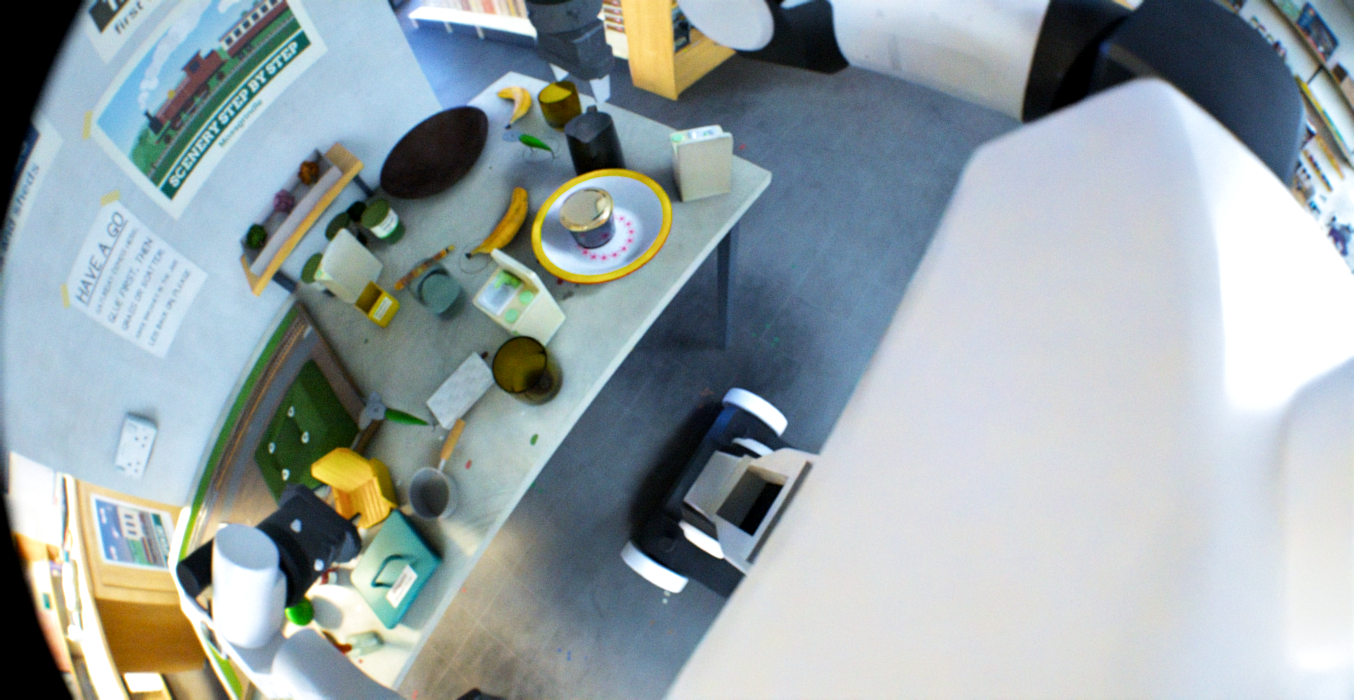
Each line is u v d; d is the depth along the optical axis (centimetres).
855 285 156.9
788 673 5.0
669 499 110.2
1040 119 16.8
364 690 18.3
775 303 152.9
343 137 57.6
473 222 67.3
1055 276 6.2
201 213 34.8
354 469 46.9
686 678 8.0
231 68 27.0
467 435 54.3
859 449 7.0
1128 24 9.2
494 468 53.0
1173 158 5.2
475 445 53.9
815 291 155.3
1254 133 6.4
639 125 76.1
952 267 8.2
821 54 22.5
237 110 32.8
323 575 41.5
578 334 60.3
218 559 15.1
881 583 5.2
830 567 5.9
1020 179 8.3
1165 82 8.5
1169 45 8.2
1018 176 8.4
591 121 64.8
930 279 8.5
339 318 60.0
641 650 111.0
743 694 5.2
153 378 32.3
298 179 51.8
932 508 5.4
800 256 160.5
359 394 54.0
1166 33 8.3
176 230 30.6
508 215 63.7
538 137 75.0
